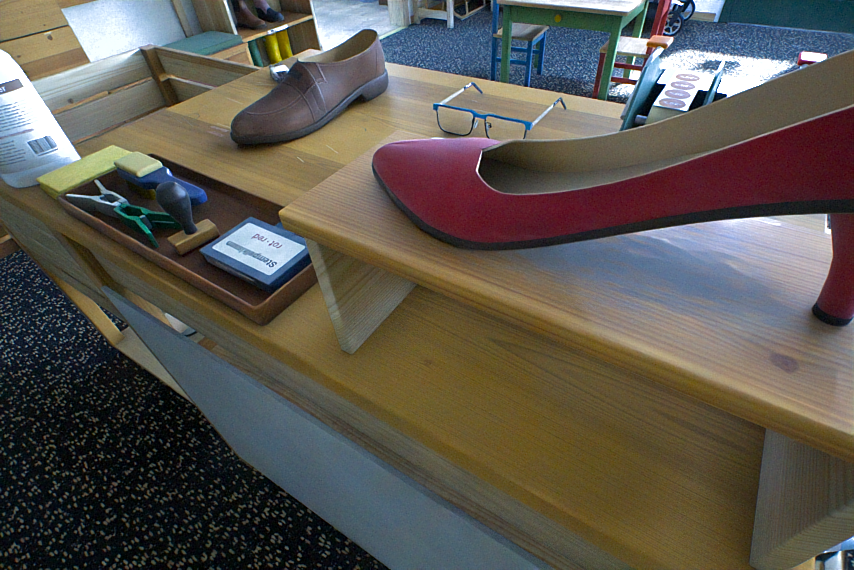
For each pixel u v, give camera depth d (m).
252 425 0.688
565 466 0.270
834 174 0.131
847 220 0.147
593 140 0.216
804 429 0.151
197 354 0.576
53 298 1.580
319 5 4.563
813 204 0.139
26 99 0.496
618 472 0.266
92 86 1.028
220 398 0.690
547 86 2.776
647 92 0.461
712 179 0.147
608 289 0.196
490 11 4.110
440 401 0.306
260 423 0.642
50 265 0.974
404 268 0.218
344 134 0.605
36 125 0.511
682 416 0.290
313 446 0.548
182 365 0.688
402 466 0.684
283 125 0.583
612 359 0.180
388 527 0.615
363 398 0.315
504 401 0.304
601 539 0.251
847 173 0.129
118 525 1.024
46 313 1.528
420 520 0.492
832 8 3.200
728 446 0.275
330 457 0.536
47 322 1.497
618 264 0.207
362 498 0.586
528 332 0.346
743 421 0.286
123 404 1.255
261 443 0.750
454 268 0.210
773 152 0.133
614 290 0.195
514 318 0.197
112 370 1.342
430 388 0.313
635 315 0.184
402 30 3.789
